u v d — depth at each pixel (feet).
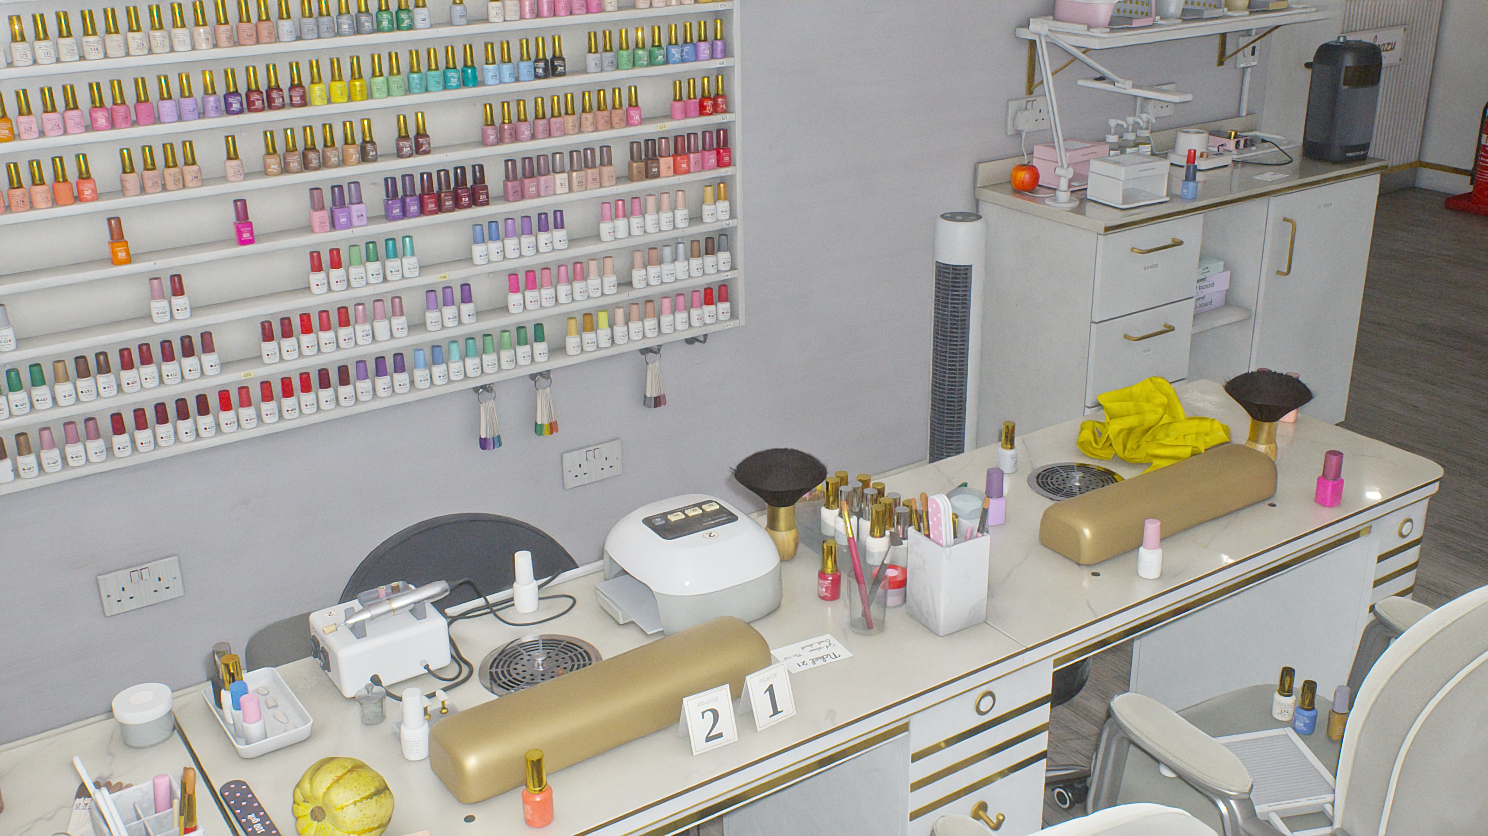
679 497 6.440
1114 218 11.066
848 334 11.812
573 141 9.641
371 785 4.717
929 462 12.178
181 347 8.702
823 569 6.239
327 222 8.911
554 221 9.833
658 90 10.145
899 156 11.546
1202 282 12.369
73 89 7.934
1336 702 6.841
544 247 9.804
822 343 11.688
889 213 11.667
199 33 8.180
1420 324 17.298
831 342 11.738
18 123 7.826
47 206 8.015
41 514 8.702
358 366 9.356
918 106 11.500
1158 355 11.853
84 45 7.889
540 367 10.020
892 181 11.584
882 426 12.335
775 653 5.878
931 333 11.780
